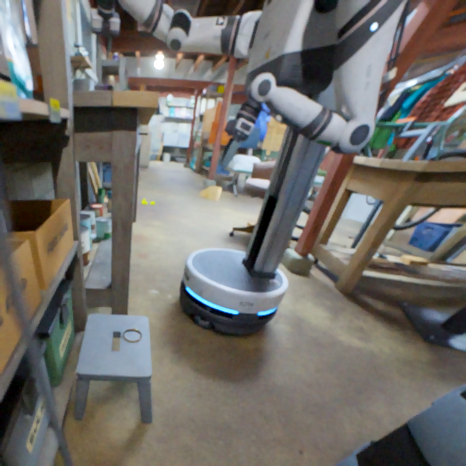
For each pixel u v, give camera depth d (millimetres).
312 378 1021
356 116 542
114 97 619
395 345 1203
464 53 3435
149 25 766
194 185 4360
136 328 878
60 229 601
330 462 749
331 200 1455
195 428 851
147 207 2962
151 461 766
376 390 971
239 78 4738
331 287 1655
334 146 608
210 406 917
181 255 1905
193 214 2812
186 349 1138
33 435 588
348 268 1525
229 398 944
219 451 790
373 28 462
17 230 722
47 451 662
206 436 829
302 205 896
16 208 675
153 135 7340
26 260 427
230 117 6738
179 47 812
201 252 1320
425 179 1077
